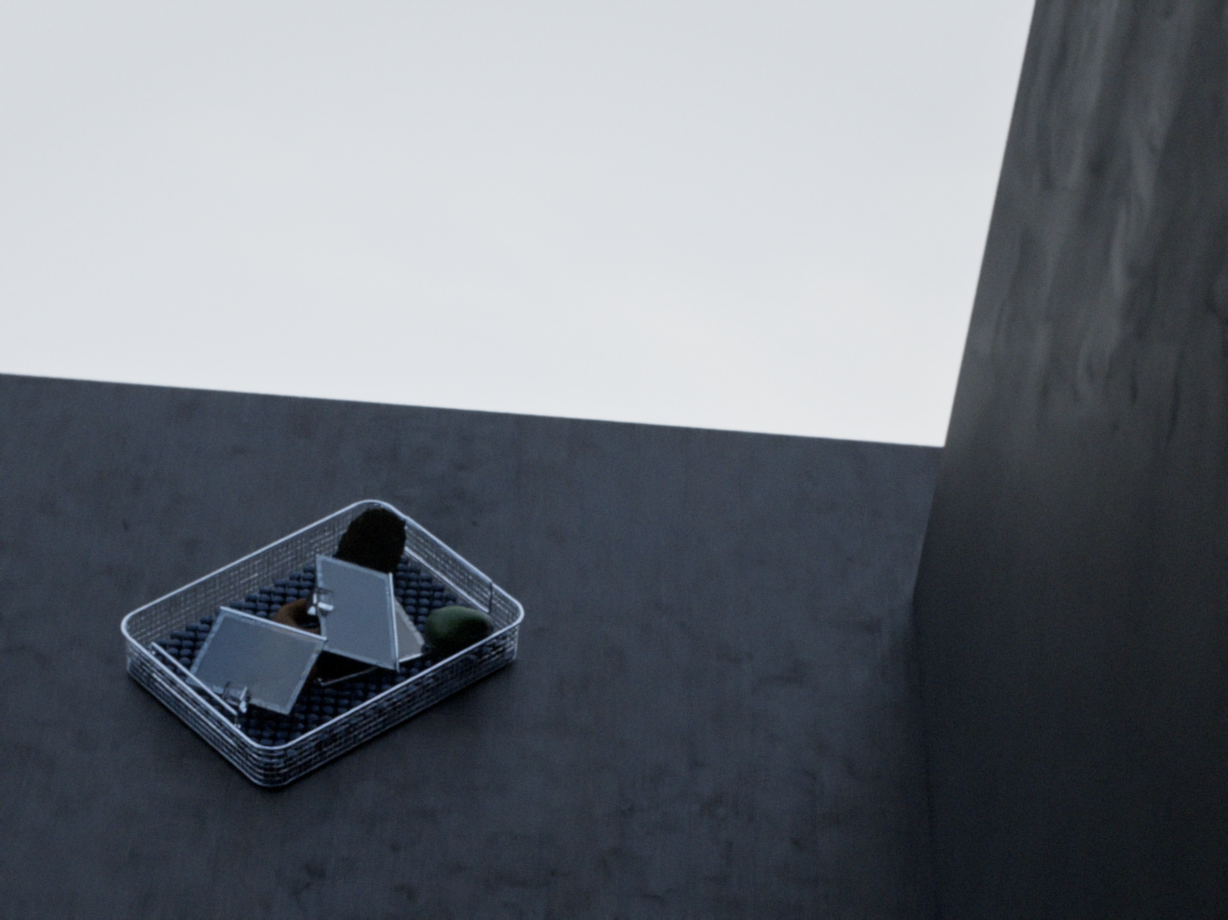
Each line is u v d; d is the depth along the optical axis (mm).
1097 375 2993
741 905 3785
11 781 3873
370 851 3817
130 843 3803
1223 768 2345
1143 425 2751
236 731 3850
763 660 4134
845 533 4351
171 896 3739
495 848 3834
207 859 3790
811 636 4177
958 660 3771
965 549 3785
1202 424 2511
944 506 4002
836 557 4309
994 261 3730
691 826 3885
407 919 3733
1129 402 2823
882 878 3835
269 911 3730
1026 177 3532
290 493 4344
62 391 4492
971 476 3782
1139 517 2737
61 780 3879
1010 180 3652
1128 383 2835
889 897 3811
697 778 3952
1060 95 3340
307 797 3883
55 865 3766
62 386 4502
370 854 3813
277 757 3893
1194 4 2672
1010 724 3347
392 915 3737
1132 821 2665
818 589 4254
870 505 4403
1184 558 2539
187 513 4297
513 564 4255
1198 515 2499
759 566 4284
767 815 3908
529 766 3950
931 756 3942
